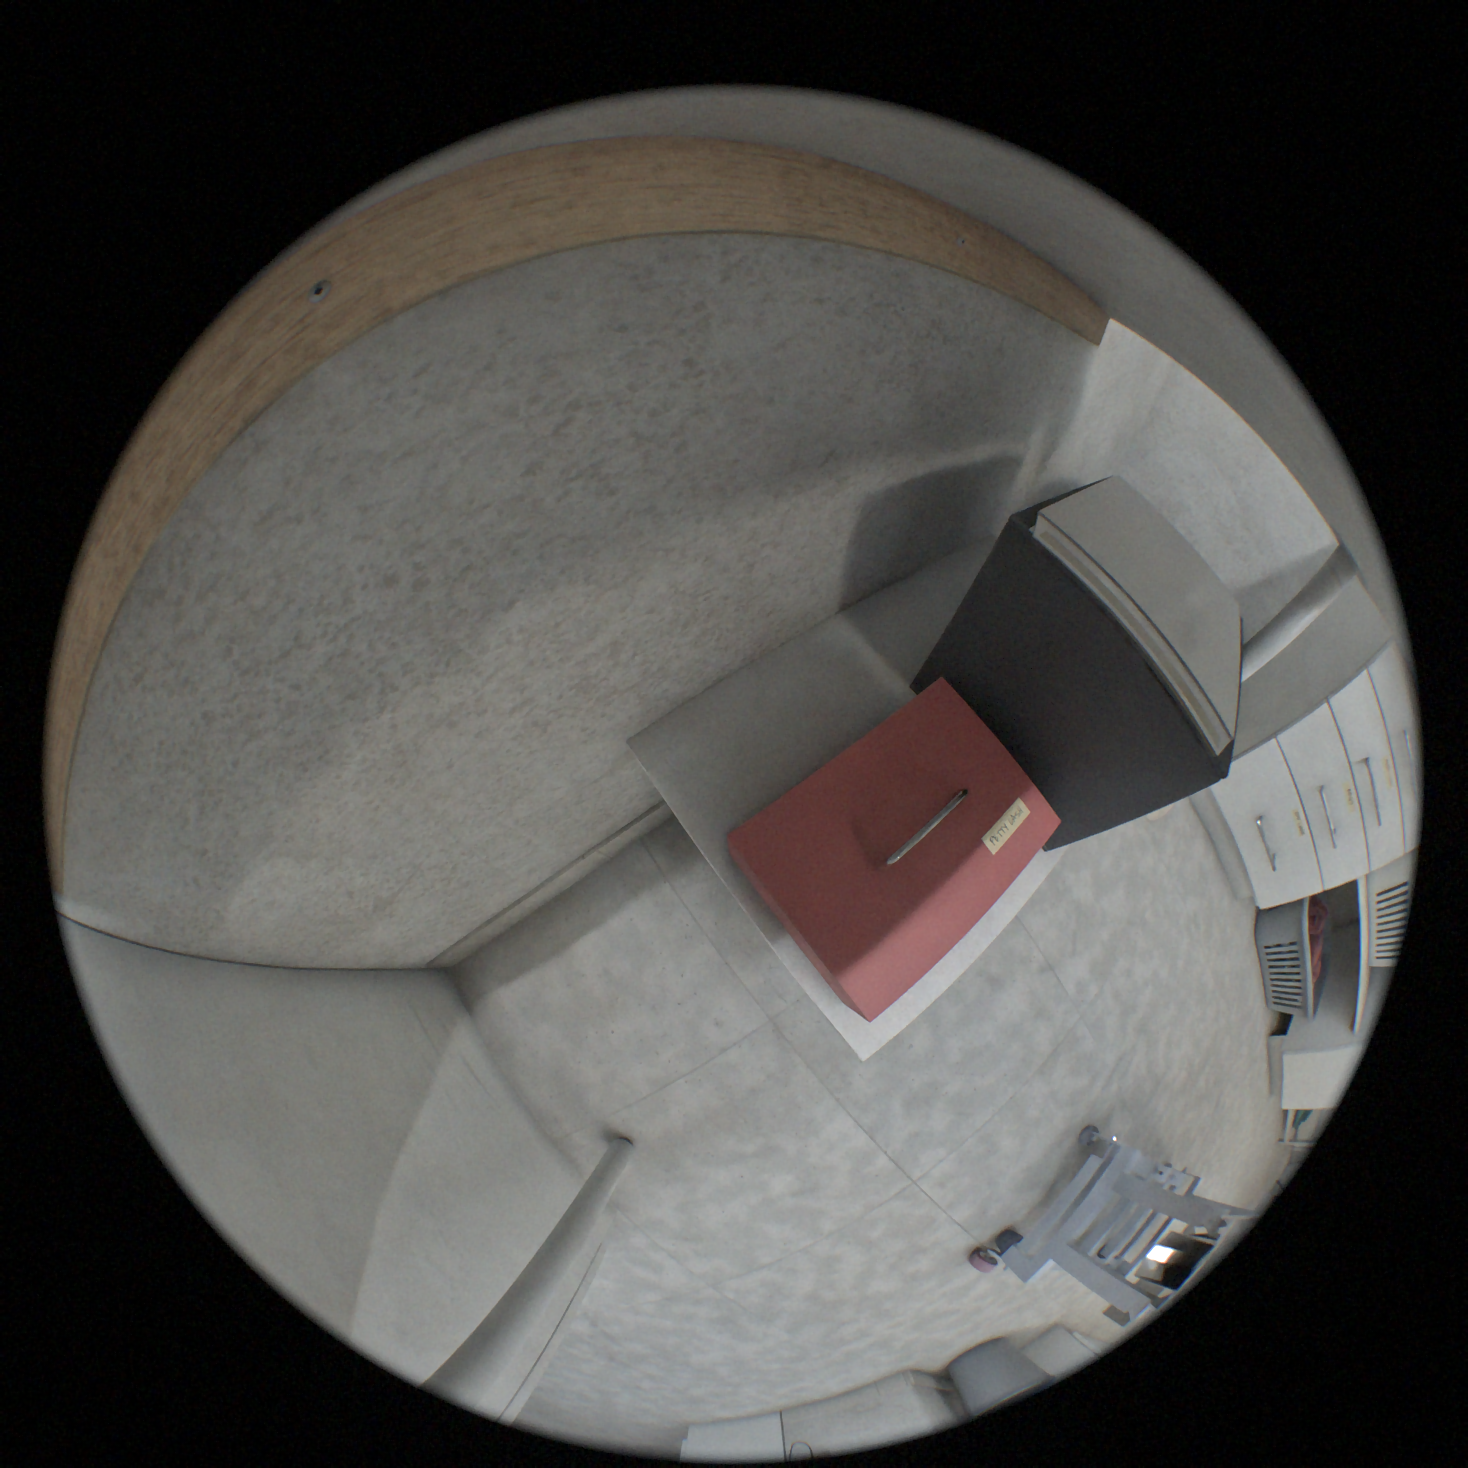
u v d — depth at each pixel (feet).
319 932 0.956
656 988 2.021
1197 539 1.897
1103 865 2.152
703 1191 1.570
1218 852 2.059
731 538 0.947
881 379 0.683
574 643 0.924
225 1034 0.417
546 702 1.022
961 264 0.314
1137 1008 1.752
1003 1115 1.633
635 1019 1.959
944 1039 1.863
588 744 1.306
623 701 1.244
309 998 0.924
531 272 0.219
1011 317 0.532
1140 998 1.776
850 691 1.485
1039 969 1.957
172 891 0.333
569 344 0.361
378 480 0.354
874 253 0.334
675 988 2.021
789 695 1.481
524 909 2.037
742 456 0.740
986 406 0.906
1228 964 1.686
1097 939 1.980
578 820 1.695
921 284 0.421
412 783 0.884
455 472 0.436
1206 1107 1.152
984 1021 1.879
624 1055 1.885
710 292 0.368
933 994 1.116
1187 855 2.109
